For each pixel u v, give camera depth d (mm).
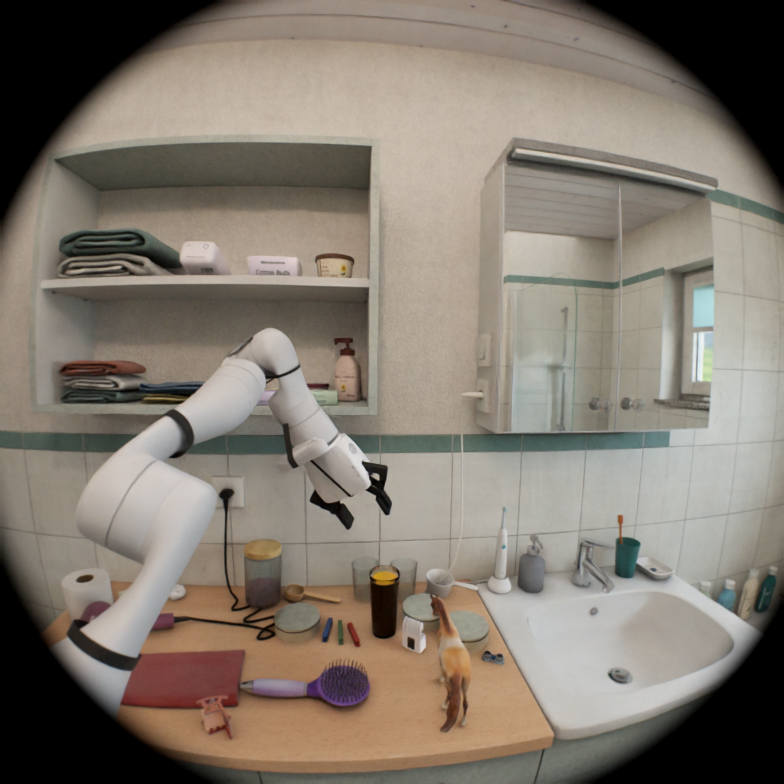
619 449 1094
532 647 776
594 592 977
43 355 734
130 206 902
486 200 952
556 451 1071
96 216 884
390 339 1003
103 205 892
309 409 603
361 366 1000
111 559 953
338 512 678
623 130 1034
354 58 935
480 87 979
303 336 978
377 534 1030
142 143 704
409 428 1027
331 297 914
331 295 888
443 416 1035
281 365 569
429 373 1022
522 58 973
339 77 936
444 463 1037
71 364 757
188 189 916
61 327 790
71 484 927
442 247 1001
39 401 724
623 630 961
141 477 310
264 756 503
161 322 934
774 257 1121
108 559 952
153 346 936
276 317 967
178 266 891
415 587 1022
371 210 770
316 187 953
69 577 783
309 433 600
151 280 741
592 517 1101
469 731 569
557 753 585
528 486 1069
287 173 874
